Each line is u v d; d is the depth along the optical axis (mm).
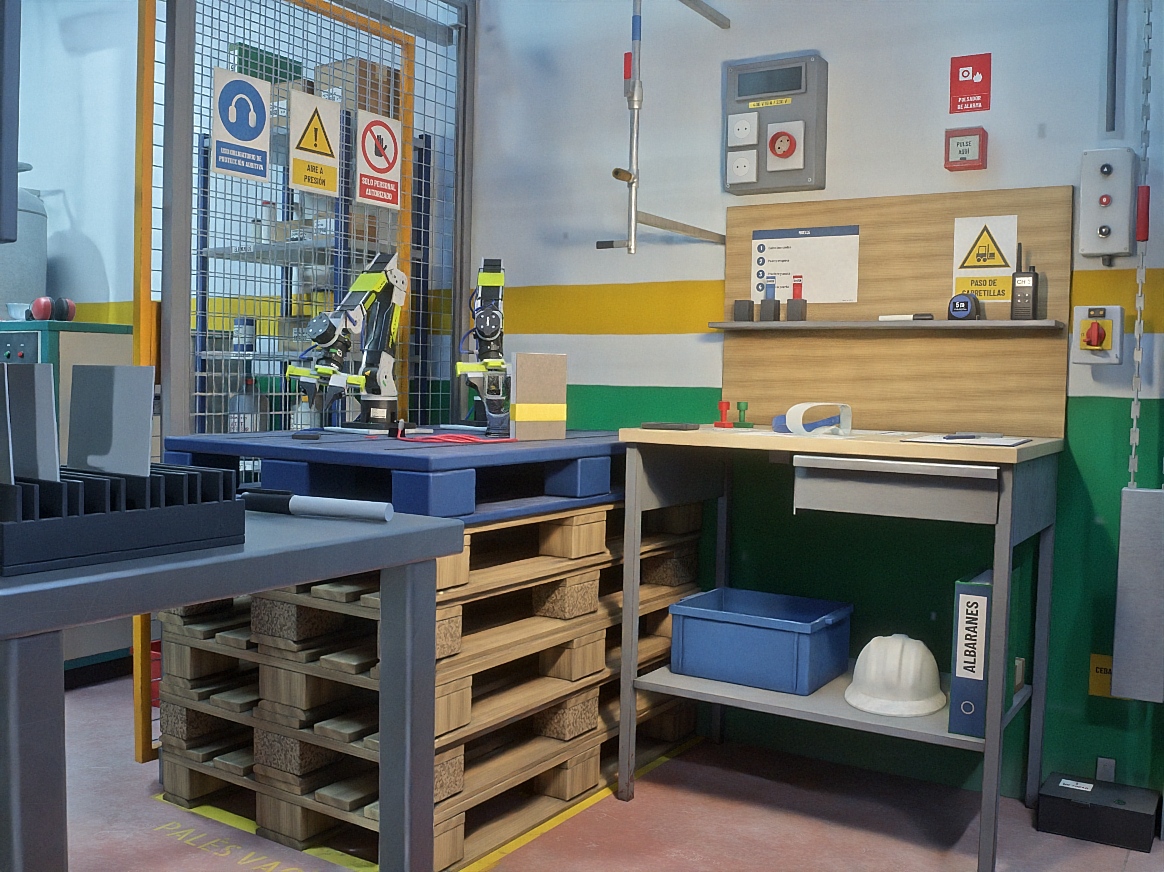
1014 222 2635
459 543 883
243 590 699
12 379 646
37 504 609
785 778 2818
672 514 3004
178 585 656
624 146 3235
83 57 4657
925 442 2250
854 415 2866
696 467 2893
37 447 638
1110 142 2532
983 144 2643
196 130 4263
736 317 2945
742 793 2709
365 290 2775
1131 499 2402
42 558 613
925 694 2423
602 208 3281
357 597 2240
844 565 2913
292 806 2321
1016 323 2528
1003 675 2164
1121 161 2456
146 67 2558
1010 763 2695
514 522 2351
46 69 4810
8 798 586
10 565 598
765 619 2553
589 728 2660
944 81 2733
